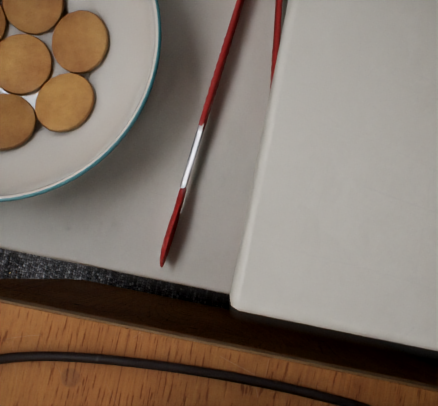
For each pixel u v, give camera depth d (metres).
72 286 0.936
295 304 0.135
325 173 0.137
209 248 0.546
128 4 0.524
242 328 0.779
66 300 0.669
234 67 0.558
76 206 0.550
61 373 0.480
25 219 0.550
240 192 0.549
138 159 0.553
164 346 0.480
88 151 0.514
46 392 0.479
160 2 0.564
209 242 0.546
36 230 0.549
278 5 0.537
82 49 0.541
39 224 0.549
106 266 0.546
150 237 0.547
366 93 0.138
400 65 0.139
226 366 0.478
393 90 0.138
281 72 0.139
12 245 0.548
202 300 1.297
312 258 0.136
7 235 0.549
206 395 0.477
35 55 0.548
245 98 0.556
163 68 0.559
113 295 0.918
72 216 0.550
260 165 0.138
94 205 0.550
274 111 0.138
